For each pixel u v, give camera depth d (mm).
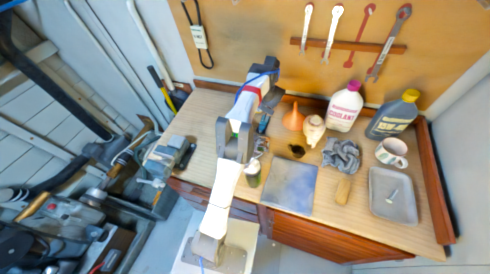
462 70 649
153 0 809
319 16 647
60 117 1430
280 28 718
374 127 781
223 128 485
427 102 767
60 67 1386
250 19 727
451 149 713
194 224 666
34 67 1148
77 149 1548
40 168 1384
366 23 622
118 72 1246
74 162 1459
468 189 620
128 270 1409
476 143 629
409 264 800
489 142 592
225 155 529
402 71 703
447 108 779
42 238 1008
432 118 831
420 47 631
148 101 1469
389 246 683
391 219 637
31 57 1192
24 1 978
